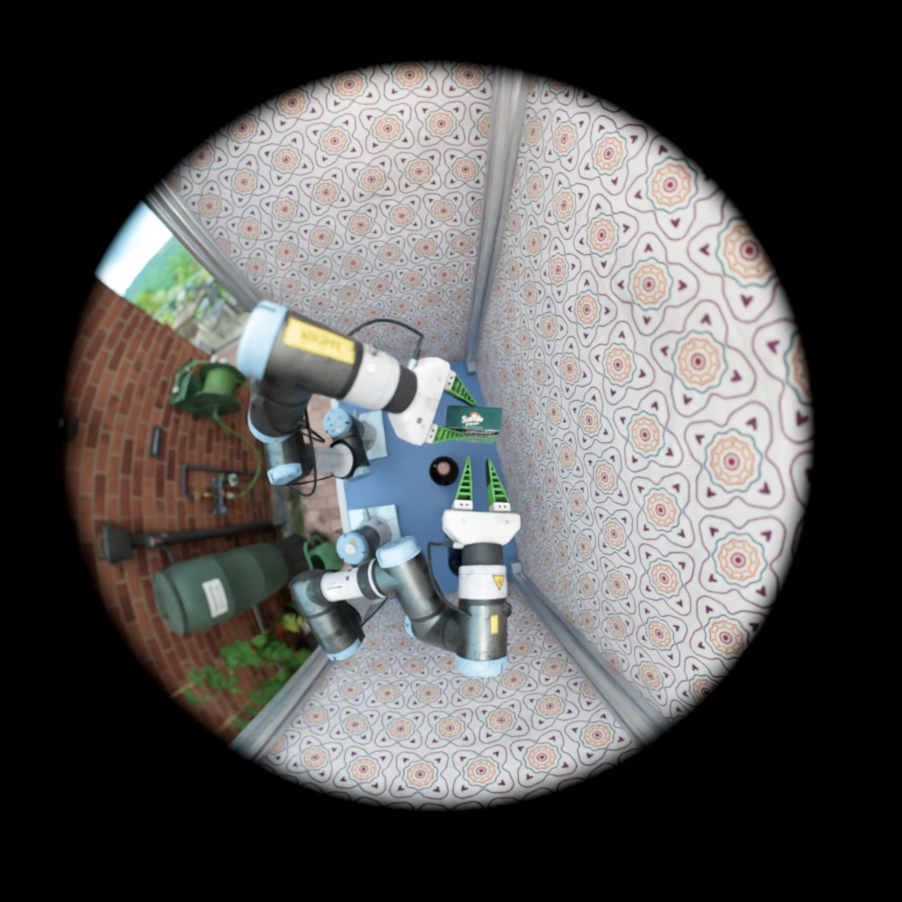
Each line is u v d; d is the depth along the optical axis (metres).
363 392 0.178
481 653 0.149
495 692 0.194
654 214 0.058
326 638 0.227
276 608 1.149
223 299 1.866
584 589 0.258
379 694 0.209
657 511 0.136
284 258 0.273
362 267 0.358
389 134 0.112
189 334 2.303
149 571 0.355
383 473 0.737
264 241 0.220
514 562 0.616
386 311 0.508
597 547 0.235
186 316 1.541
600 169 0.068
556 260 0.201
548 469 0.380
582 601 0.260
